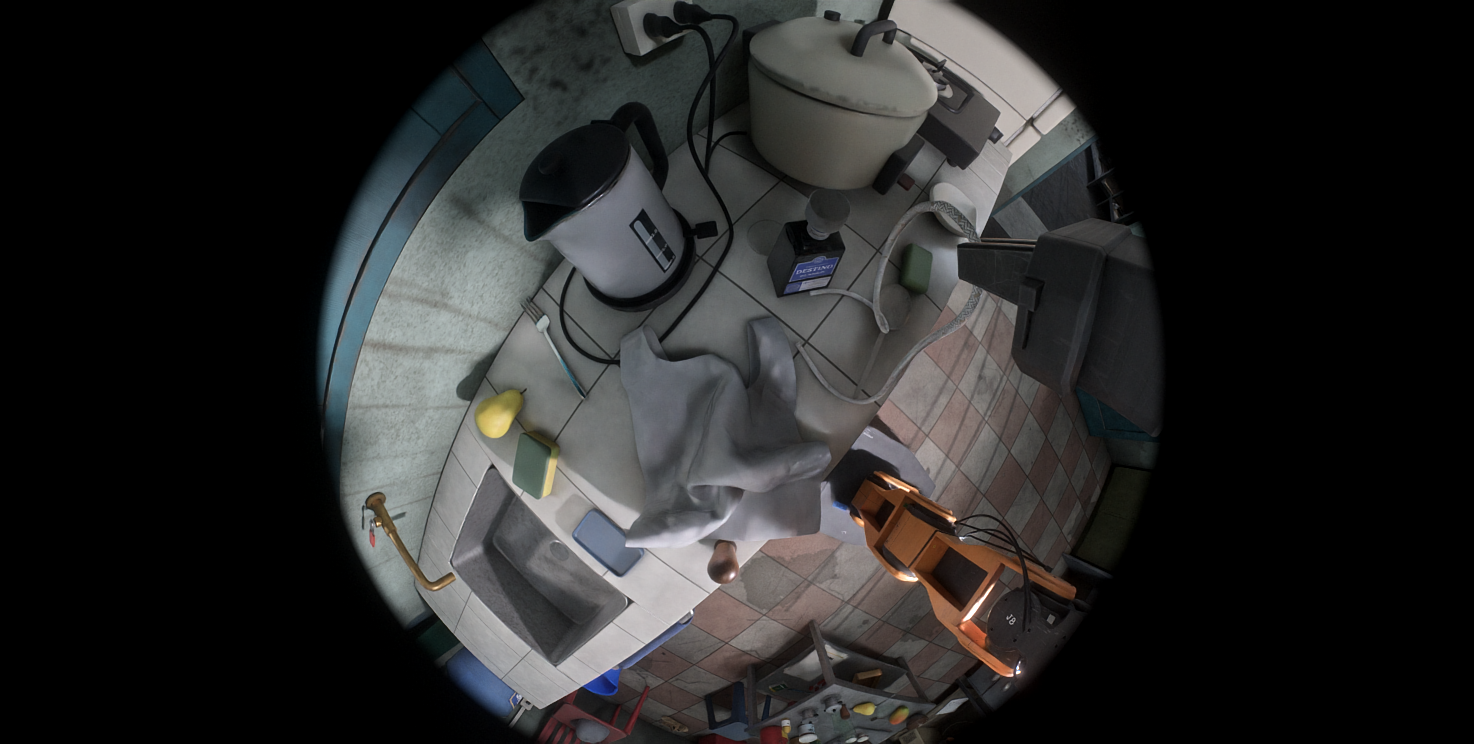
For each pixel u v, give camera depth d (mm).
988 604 1099
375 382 185
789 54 204
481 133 157
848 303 406
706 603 1129
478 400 397
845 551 1147
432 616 484
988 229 1256
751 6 225
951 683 1040
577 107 227
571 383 399
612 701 1052
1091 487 1138
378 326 166
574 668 358
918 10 271
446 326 274
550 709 741
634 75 242
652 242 295
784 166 371
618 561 377
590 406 396
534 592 510
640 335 373
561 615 508
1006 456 1169
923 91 206
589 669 359
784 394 390
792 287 371
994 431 1179
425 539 373
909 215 160
